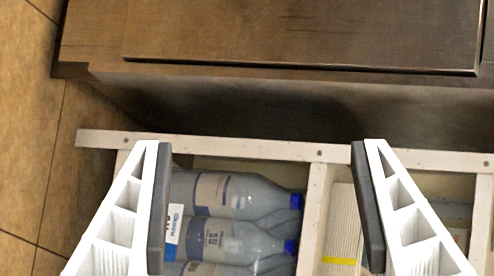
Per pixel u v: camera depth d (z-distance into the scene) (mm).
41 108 2445
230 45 2296
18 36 2349
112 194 183
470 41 2171
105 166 2718
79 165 2606
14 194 2368
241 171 2921
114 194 183
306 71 2263
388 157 194
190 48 2317
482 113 2301
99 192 2699
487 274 2317
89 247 169
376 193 184
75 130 2581
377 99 2308
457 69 2165
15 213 2375
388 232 173
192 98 2472
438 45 2185
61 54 2430
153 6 2361
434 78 2193
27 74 2388
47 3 2443
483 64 2190
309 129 2573
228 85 2353
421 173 2794
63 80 2521
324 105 2392
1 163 2318
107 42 2409
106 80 2434
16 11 2337
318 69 2265
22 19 2359
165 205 182
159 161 194
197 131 2715
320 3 2267
